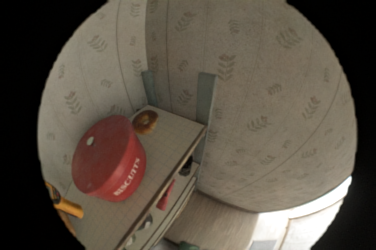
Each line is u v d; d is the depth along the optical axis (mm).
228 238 777
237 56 165
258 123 253
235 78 206
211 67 215
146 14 114
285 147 241
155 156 216
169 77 295
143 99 364
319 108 101
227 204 1170
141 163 173
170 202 359
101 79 161
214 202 1199
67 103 75
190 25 142
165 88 338
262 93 194
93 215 73
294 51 75
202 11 99
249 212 1041
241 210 1083
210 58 198
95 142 122
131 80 268
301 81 109
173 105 381
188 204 1168
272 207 637
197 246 694
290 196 379
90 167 88
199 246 703
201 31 149
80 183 62
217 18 107
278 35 73
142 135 257
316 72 61
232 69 194
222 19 105
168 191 369
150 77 283
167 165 203
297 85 123
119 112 280
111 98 227
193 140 256
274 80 155
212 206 1156
